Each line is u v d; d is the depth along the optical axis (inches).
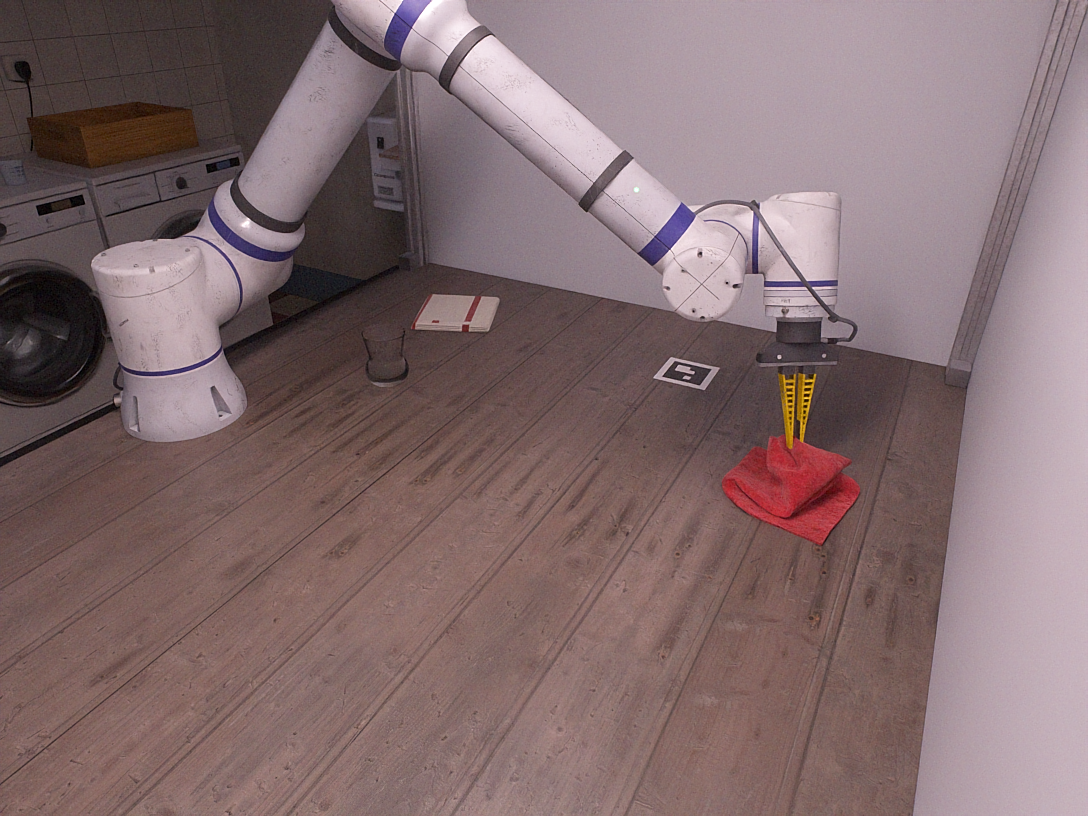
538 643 35.13
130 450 48.75
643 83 60.72
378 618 36.42
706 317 38.61
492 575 38.98
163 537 41.45
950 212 54.44
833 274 41.82
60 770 29.57
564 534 41.78
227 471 46.79
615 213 38.40
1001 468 29.69
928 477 46.48
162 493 44.85
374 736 30.91
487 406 53.67
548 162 38.21
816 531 41.72
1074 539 16.74
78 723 31.38
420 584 38.41
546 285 73.37
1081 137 32.72
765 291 43.37
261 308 125.16
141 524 42.40
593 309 68.56
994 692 20.38
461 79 37.36
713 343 62.58
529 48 63.92
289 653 34.58
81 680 33.25
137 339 46.89
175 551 40.48
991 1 48.24
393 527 42.24
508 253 73.85
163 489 45.19
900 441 49.95
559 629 35.86
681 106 60.10
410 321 66.17
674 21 57.63
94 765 29.76
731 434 50.62
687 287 38.13
